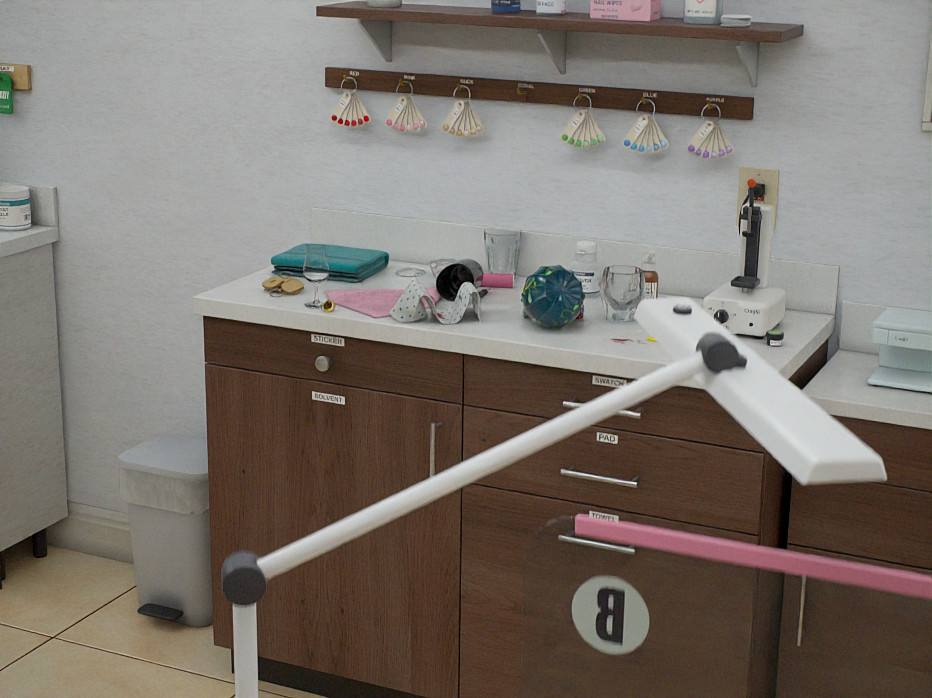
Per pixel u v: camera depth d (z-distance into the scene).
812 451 1.025
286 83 3.741
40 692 3.618
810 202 3.290
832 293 3.300
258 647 3.571
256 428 3.425
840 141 3.234
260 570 1.172
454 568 3.301
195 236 3.956
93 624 3.946
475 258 3.626
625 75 3.390
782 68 3.247
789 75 3.244
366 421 3.303
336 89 3.689
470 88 3.531
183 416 4.110
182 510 3.839
